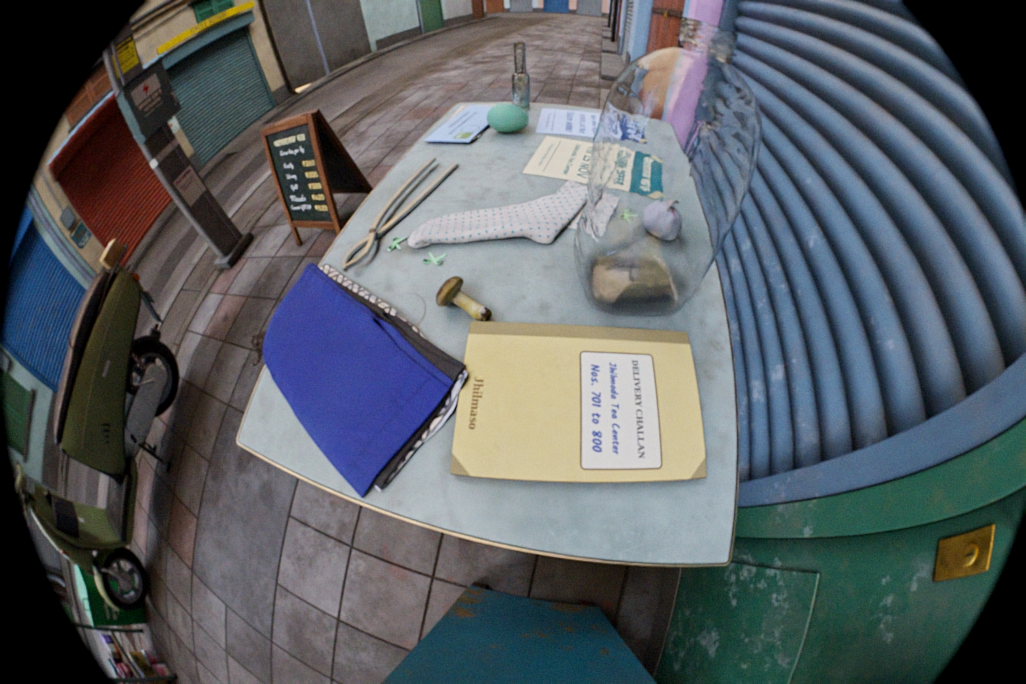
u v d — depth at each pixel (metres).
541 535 0.224
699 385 0.275
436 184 0.414
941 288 0.132
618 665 0.359
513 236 0.354
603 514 0.230
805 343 0.460
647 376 0.267
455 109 0.578
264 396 0.278
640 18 1.638
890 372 0.232
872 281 0.274
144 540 0.675
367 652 0.674
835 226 0.346
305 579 0.776
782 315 0.528
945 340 0.134
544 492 0.239
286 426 0.264
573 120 0.525
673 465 0.232
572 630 0.526
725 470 0.238
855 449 0.284
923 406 0.168
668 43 1.239
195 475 0.906
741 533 0.465
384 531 0.878
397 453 0.246
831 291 0.373
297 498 0.911
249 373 1.138
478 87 2.591
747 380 0.646
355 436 0.248
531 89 2.496
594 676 0.322
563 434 0.247
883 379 0.247
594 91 2.489
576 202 0.376
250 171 2.234
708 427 0.257
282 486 0.925
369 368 0.275
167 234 2.021
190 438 0.985
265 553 0.800
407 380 0.270
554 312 0.313
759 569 0.401
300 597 0.745
